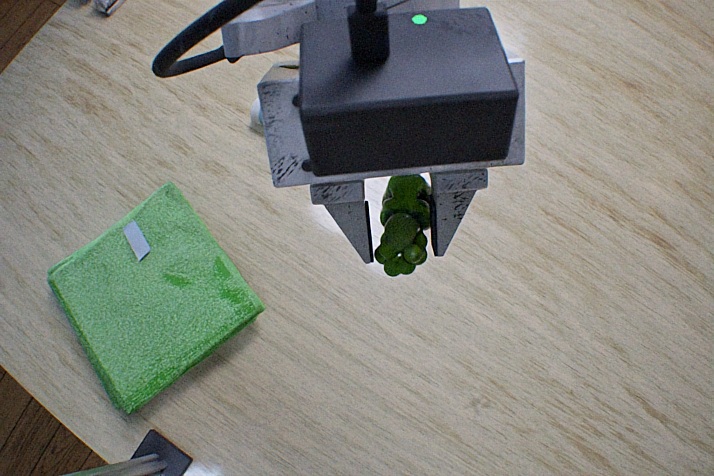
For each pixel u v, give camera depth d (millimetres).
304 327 641
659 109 743
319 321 644
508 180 701
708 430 615
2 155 691
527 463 603
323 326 642
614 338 647
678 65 768
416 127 168
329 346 636
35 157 691
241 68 736
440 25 177
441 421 615
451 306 653
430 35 175
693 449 608
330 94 163
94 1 737
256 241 668
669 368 638
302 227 675
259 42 227
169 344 592
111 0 738
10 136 700
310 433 607
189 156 697
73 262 624
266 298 649
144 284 614
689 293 666
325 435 607
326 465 598
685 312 659
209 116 714
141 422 602
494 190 696
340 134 169
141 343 594
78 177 685
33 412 1304
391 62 169
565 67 755
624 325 652
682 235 688
